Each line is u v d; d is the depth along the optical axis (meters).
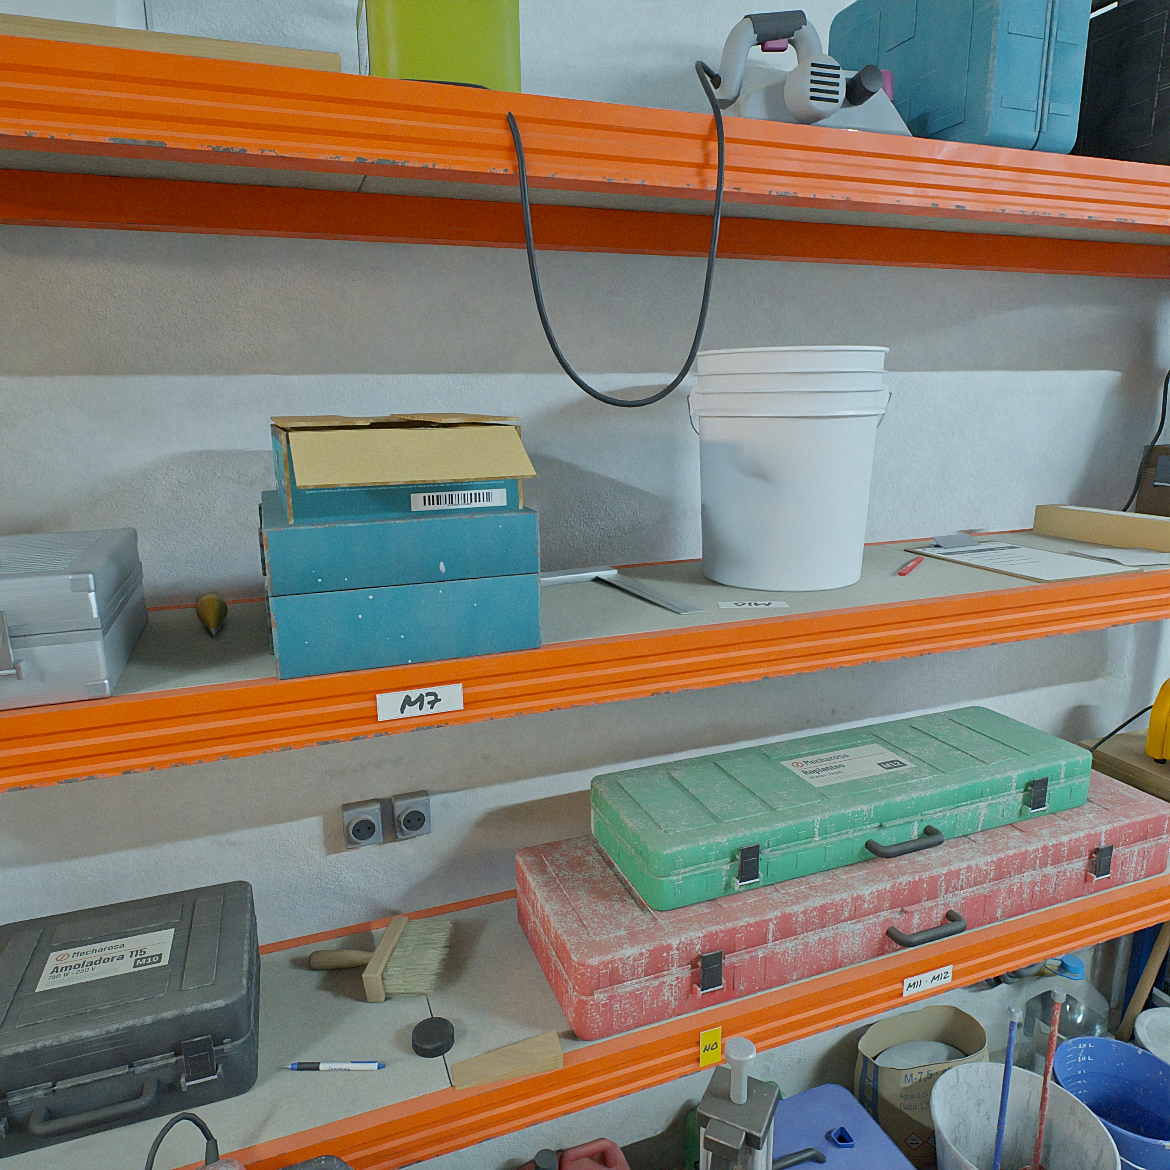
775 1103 0.924
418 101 0.844
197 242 1.256
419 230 1.237
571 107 0.898
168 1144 1.051
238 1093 1.115
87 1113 1.019
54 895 1.377
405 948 1.342
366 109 0.833
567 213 1.307
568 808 1.686
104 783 1.369
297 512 0.918
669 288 1.533
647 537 1.622
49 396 1.231
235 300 1.290
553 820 1.680
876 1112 1.973
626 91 1.432
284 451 0.900
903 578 1.380
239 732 0.911
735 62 1.033
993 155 1.097
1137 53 1.261
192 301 1.270
